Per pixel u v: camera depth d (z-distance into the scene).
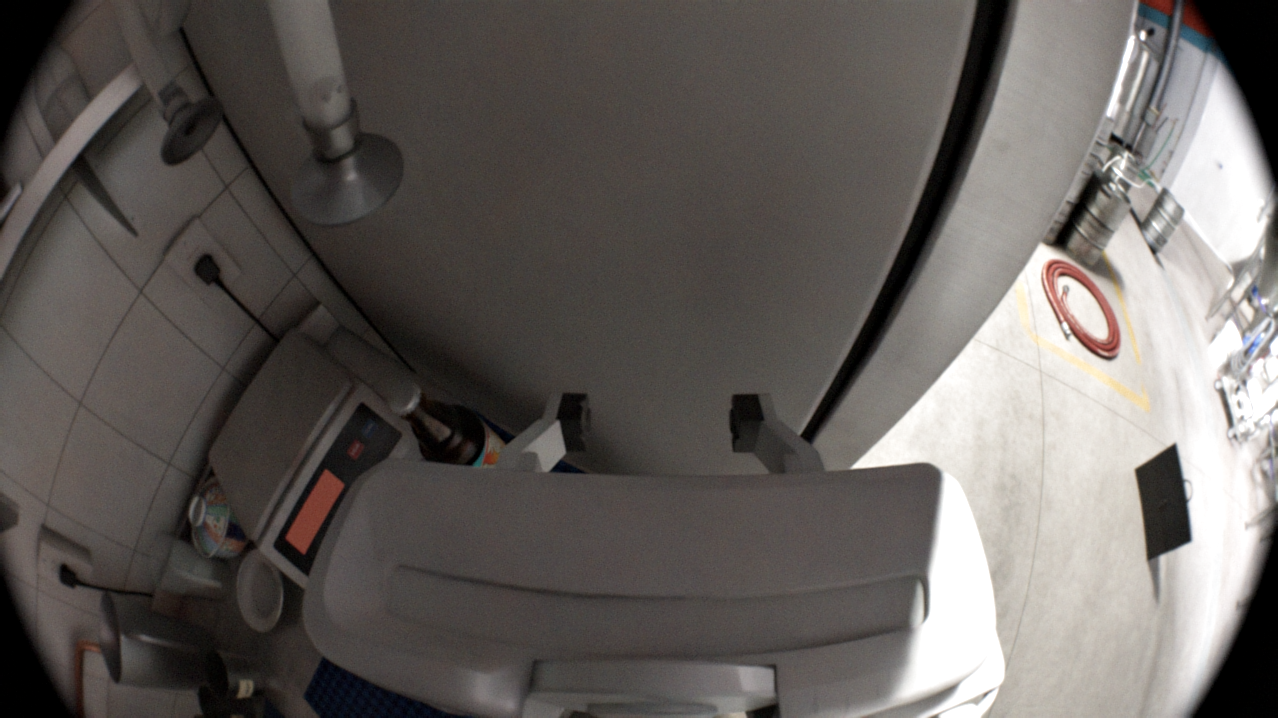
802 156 0.108
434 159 0.192
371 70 0.149
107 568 0.200
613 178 0.153
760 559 0.093
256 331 0.488
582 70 0.116
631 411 0.348
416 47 0.129
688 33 0.091
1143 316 1.263
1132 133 2.268
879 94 0.080
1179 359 1.018
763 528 0.100
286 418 0.393
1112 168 1.638
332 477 0.382
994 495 1.060
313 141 0.101
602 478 0.117
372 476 0.115
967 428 1.217
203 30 0.148
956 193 0.090
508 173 0.177
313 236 0.437
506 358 0.401
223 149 0.331
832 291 0.144
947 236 0.102
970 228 0.094
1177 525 0.485
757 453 0.152
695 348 0.223
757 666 0.067
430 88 0.148
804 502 0.105
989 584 0.073
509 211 0.202
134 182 0.215
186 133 0.117
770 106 0.100
